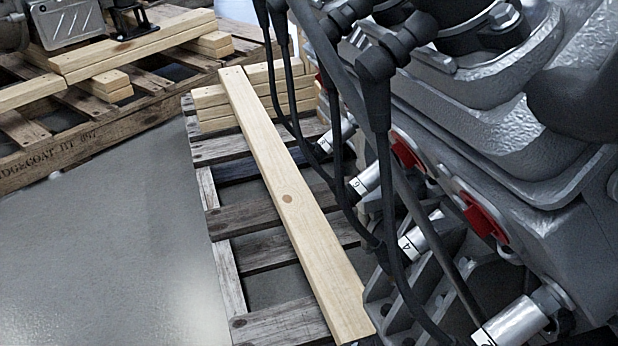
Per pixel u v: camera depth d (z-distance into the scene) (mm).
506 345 318
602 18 239
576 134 227
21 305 1168
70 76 1662
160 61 2238
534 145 250
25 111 1902
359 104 319
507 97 254
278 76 1466
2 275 1257
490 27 248
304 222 879
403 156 440
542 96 239
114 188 1532
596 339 388
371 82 264
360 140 785
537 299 322
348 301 727
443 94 299
